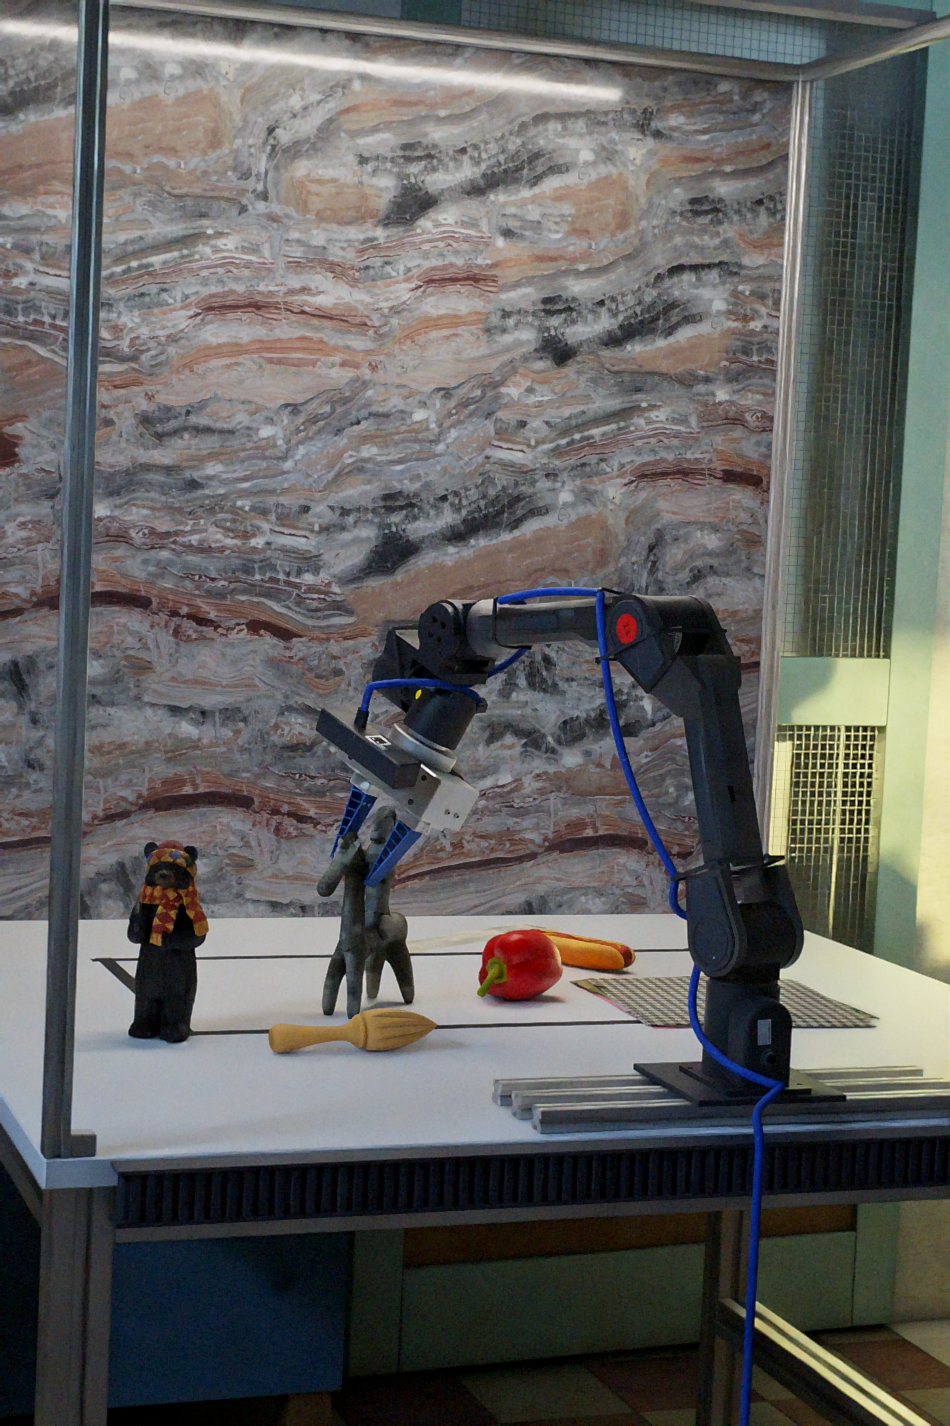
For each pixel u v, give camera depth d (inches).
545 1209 80.17
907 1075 88.64
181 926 91.58
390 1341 137.33
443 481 120.28
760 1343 122.05
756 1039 82.34
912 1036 98.46
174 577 116.31
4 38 111.55
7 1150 83.12
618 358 122.72
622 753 85.71
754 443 125.58
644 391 123.34
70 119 112.83
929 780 149.72
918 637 147.00
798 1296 147.82
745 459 125.49
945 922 150.98
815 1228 148.34
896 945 148.36
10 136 112.02
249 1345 126.34
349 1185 76.31
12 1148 83.28
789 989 106.22
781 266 125.19
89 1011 95.74
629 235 122.33
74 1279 75.63
